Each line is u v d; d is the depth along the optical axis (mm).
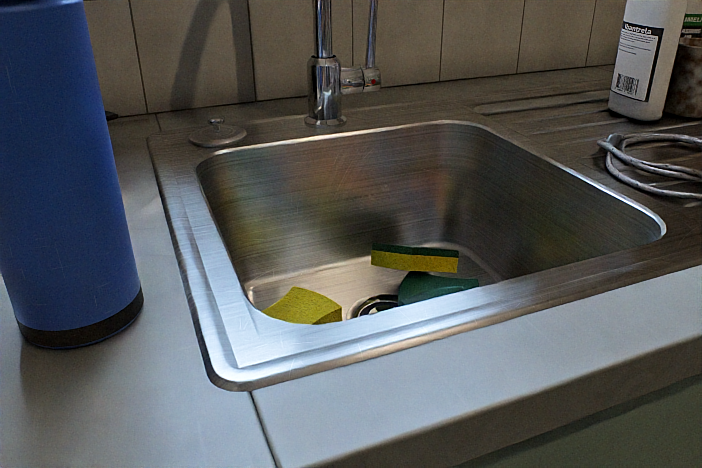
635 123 742
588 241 572
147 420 292
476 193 744
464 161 746
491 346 342
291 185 687
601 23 996
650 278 406
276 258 716
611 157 609
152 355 337
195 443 279
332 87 688
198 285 396
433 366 327
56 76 279
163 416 294
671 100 760
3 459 269
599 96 846
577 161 604
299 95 847
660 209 501
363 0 821
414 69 899
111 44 723
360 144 702
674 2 668
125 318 354
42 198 296
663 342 343
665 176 572
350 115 754
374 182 729
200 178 616
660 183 561
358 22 833
